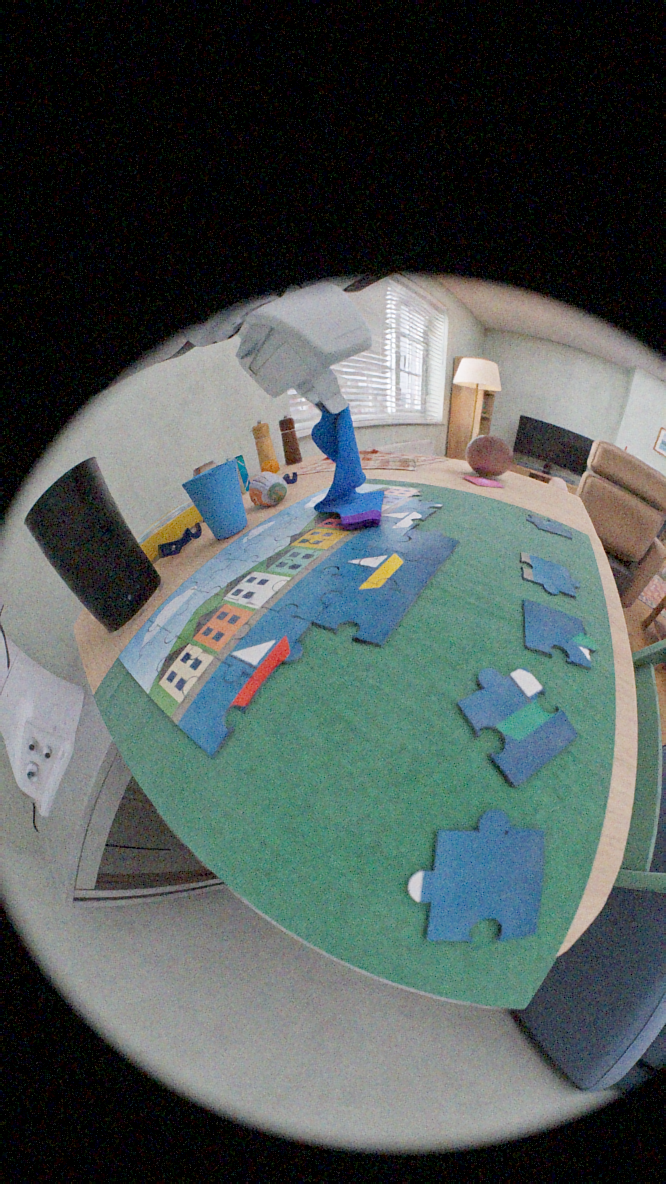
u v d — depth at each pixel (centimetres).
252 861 9.1
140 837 45.1
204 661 13.6
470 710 12.1
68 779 13.0
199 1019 10.3
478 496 27.5
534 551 20.2
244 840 9.5
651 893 27.8
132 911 21.3
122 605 15.0
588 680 13.4
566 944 7.3
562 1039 15.7
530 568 18.5
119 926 15.3
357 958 7.4
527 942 7.5
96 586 11.1
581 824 9.8
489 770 11.1
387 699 12.6
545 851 9.4
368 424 75.3
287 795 10.5
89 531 7.0
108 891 13.8
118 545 11.2
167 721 12.0
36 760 9.1
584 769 11.0
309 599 15.7
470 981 6.8
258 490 24.4
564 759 11.2
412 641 14.3
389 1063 16.0
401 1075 12.9
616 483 67.2
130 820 47.2
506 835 9.6
